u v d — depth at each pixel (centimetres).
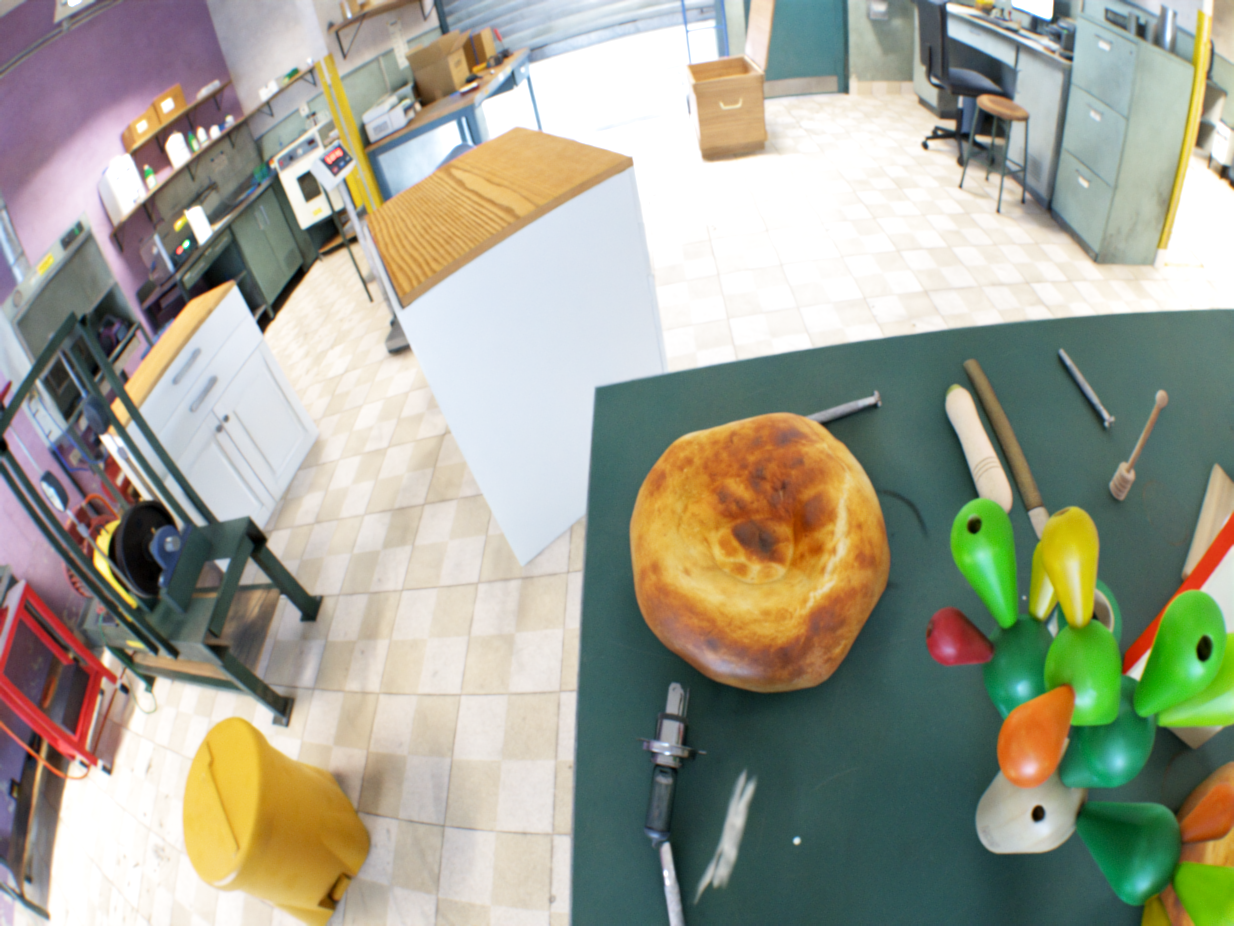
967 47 273.4
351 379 235.9
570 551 146.0
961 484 40.3
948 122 310.3
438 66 242.8
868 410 47.6
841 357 52.8
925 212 227.1
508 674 126.0
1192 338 42.9
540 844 99.0
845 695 32.6
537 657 127.6
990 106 194.6
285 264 344.2
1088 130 161.3
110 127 175.8
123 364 184.6
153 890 85.4
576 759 33.8
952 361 49.4
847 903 24.6
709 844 28.7
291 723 124.5
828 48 345.0
